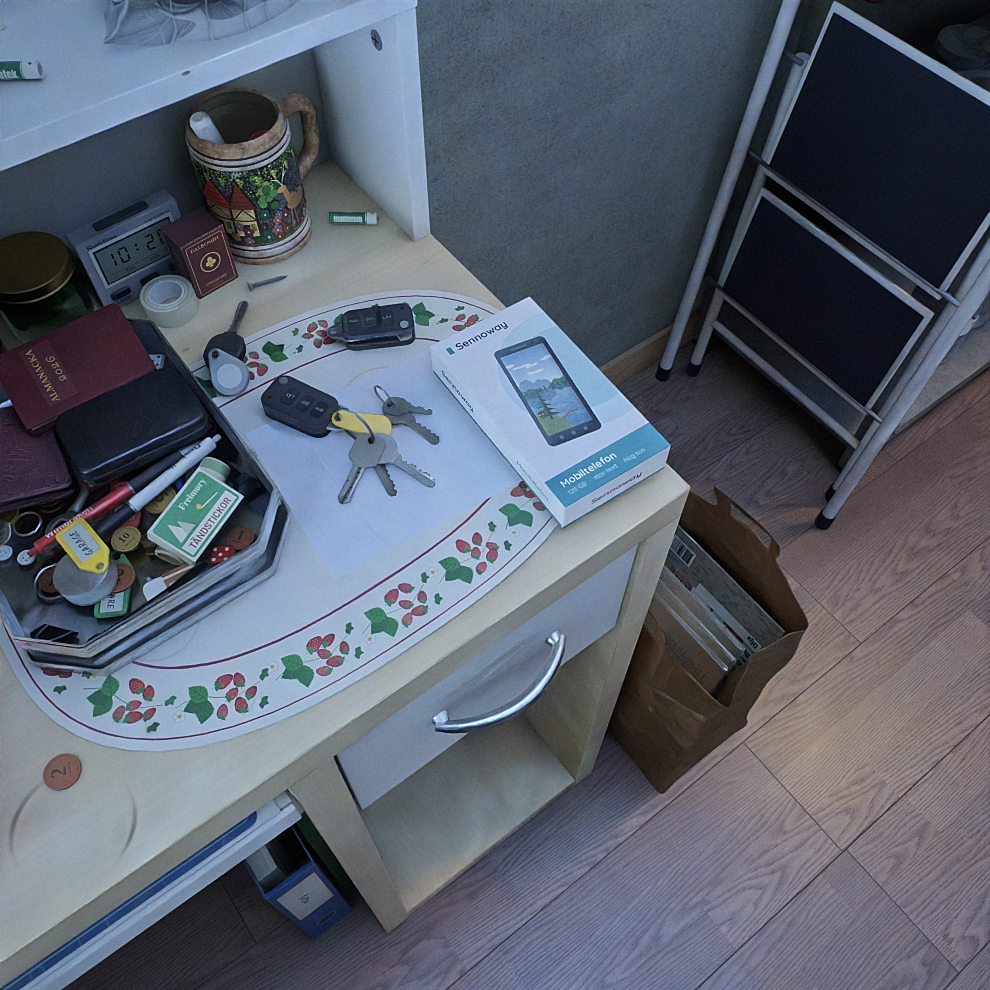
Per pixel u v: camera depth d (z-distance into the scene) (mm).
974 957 1204
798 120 1251
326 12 611
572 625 763
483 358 699
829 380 1408
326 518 663
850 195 1236
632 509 673
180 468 658
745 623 1183
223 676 599
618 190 1296
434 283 793
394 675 603
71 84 566
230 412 713
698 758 1324
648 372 1726
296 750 576
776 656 1112
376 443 684
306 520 662
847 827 1290
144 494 647
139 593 625
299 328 760
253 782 565
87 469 636
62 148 711
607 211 1315
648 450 654
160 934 1207
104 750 574
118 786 563
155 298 767
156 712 586
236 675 600
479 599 633
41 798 558
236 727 581
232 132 775
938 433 1658
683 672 1020
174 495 662
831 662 1421
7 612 597
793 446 1639
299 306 776
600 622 810
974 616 1465
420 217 801
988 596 1485
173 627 603
